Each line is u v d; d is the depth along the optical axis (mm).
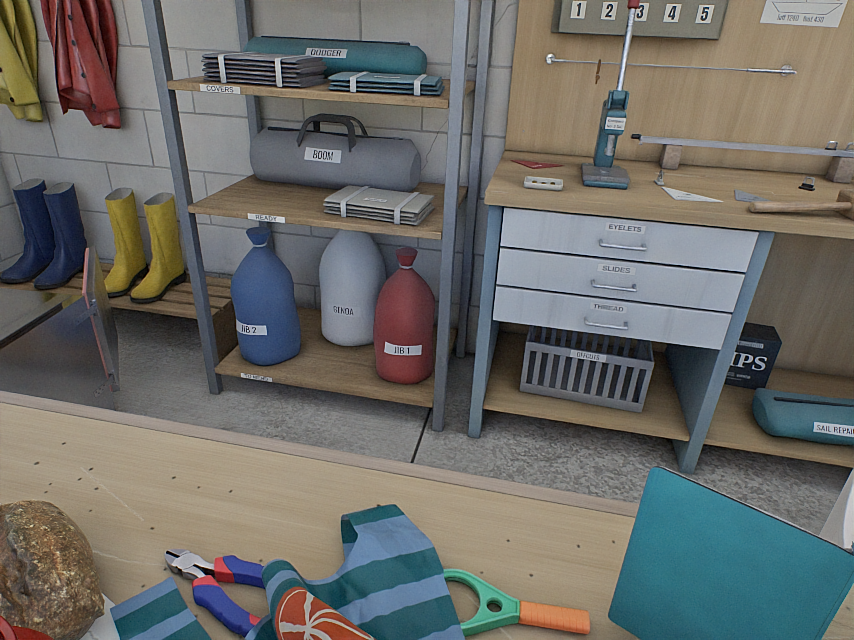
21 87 2165
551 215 1524
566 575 548
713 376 1656
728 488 1778
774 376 2100
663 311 1580
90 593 468
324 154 1913
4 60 2104
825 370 2124
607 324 1633
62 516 513
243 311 1977
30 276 2402
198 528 581
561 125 1928
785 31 1682
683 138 1867
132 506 604
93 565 491
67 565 466
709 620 440
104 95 2111
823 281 1982
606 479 1793
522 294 1646
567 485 1763
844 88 1715
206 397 2093
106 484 630
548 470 1819
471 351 2433
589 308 1622
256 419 1992
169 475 645
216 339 2245
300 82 1564
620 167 1765
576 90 1869
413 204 1709
